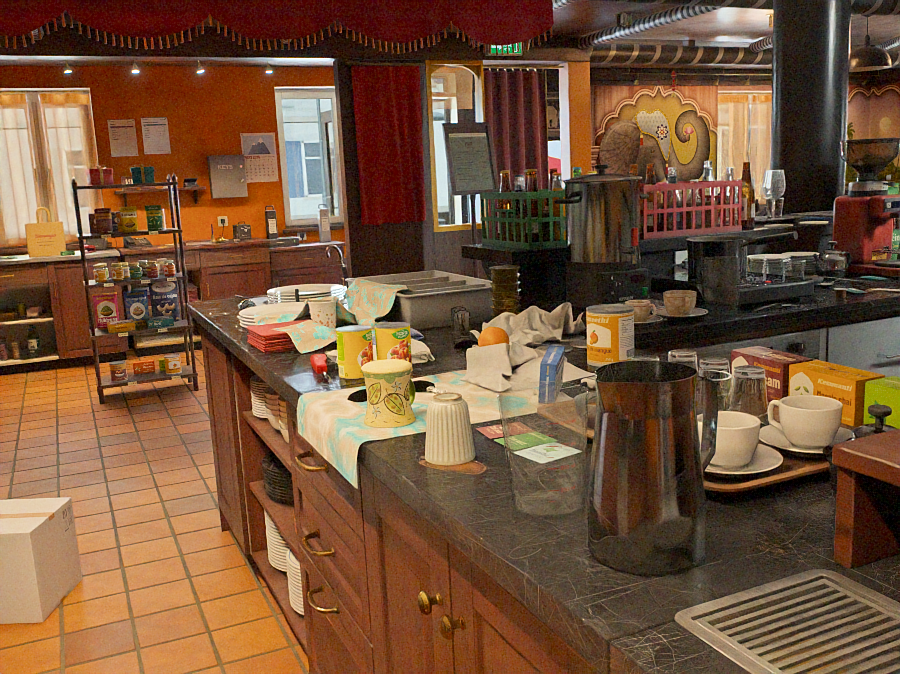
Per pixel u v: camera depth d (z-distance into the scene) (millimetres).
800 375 1397
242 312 2465
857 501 847
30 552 2621
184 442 4506
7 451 4496
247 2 3495
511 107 6493
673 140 9284
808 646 731
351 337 1783
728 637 750
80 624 2644
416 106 6060
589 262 2373
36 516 2738
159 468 4098
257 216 7551
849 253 2835
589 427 1358
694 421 870
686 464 859
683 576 864
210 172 7241
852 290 2485
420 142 6120
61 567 2805
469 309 2381
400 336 1803
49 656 2468
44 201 6966
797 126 3506
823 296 2449
